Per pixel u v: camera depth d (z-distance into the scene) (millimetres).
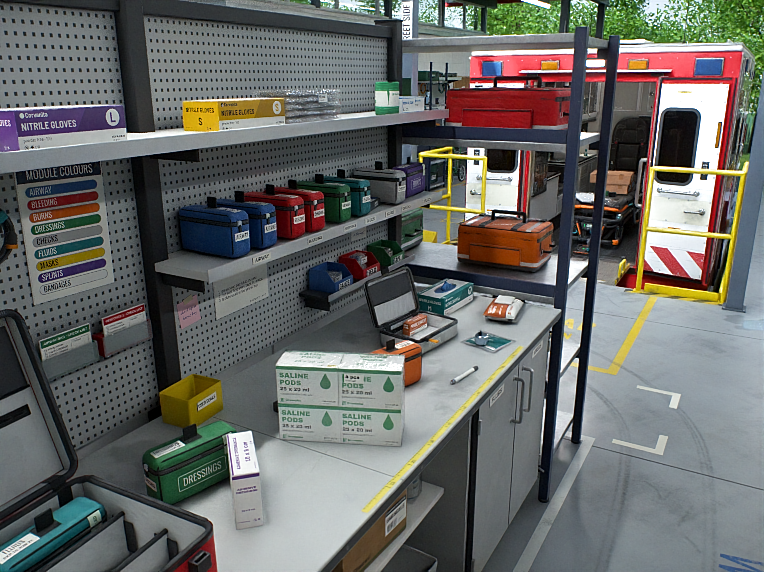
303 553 1220
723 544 2545
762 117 4682
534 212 6976
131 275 1631
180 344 1811
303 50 2086
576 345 3136
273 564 1192
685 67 5636
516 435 2342
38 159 1119
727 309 5118
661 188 5906
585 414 3546
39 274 1412
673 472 3016
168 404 1659
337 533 1274
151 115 1561
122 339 1587
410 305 2301
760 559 2462
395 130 2605
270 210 1732
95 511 1135
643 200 6097
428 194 2587
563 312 2540
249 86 1896
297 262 2228
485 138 2511
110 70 1492
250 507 1278
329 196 2029
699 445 3237
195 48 1699
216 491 1406
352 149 2420
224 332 1961
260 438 1614
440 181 11632
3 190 1319
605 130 2799
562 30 10057
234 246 1637
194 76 1711
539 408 2580
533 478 2671
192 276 1577
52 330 1462
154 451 1335
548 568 2430
